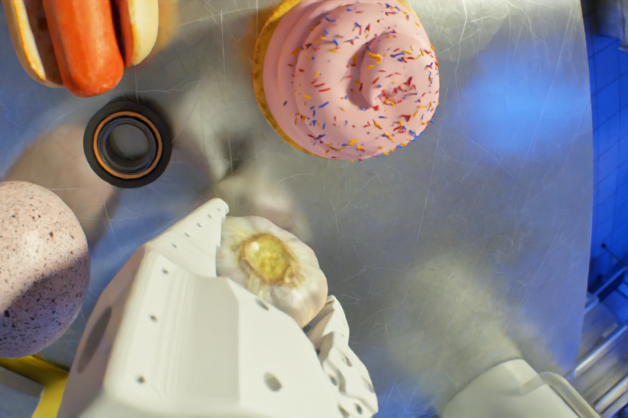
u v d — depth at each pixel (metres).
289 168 0.153
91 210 0.128
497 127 0.182
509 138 0.189
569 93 0.187
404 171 0.176
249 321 0.067
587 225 0.276
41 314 0.089
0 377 0.136
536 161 0.208
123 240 0.141
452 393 0.356
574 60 0.174
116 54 0.080
